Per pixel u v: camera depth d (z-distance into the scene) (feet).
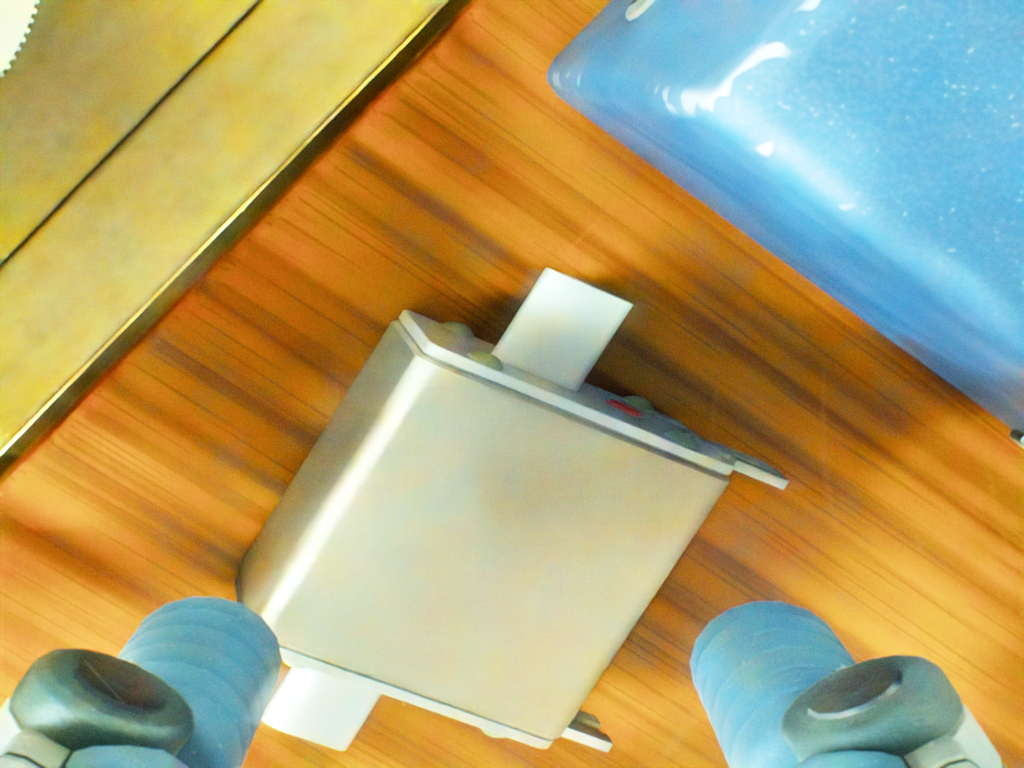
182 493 0.841
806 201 0.584
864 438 0.892
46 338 0.812
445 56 0.810
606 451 0.768
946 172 0.569
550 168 0.831
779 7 0.567
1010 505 0.915
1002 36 0.561
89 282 0.809
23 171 0.792
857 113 0.559
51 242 0.802
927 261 0.578
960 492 0.908
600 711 0.906
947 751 0.493
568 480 0.769
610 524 0.777
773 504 0.893
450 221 0.829
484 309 0.843
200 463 0.839
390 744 0.892
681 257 0.852
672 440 0.778
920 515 0.908
